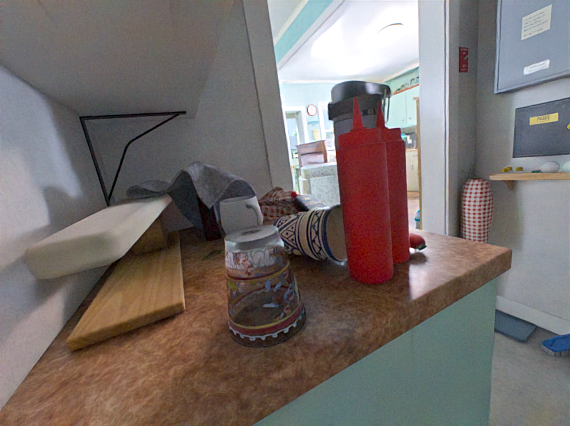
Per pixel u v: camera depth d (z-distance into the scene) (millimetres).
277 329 200
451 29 1100
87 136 540
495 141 1245
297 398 191
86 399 176
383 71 4880
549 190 1105
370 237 254
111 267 464
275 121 798
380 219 250
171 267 377
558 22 902
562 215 1085
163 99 499
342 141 248
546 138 1015
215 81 718
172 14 247
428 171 1324
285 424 189
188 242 558
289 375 174
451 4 1078
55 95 398
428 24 1158
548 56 943
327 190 2031
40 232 286
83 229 195
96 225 206
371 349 209
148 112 574
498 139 1232
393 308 223
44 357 230
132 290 315
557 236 1115
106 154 629
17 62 289
